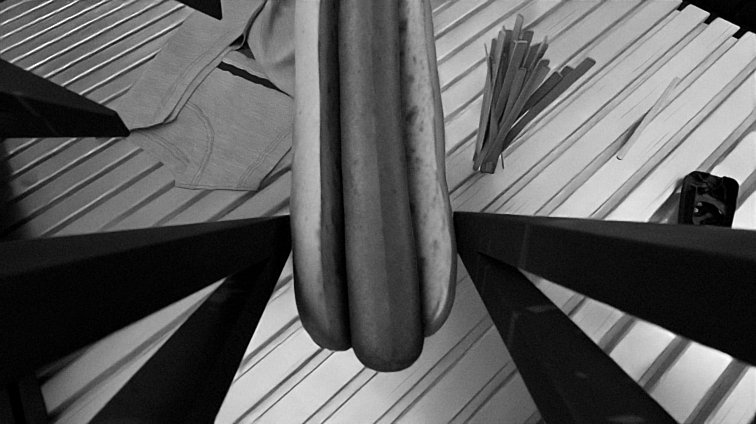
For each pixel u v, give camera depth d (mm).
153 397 53
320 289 74
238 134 376
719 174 313
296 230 84
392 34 95
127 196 355
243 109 392
